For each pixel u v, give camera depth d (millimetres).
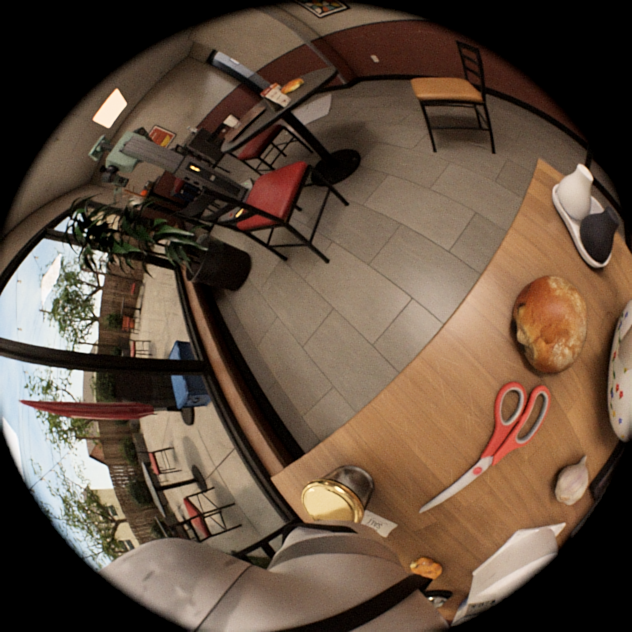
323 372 1142
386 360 956
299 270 1333
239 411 1061
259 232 1665
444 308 826
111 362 722
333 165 1231
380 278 1019
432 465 182
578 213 64
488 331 172
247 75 1774
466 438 168
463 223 780
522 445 117
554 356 95
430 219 882
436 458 182
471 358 181
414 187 935
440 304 838
